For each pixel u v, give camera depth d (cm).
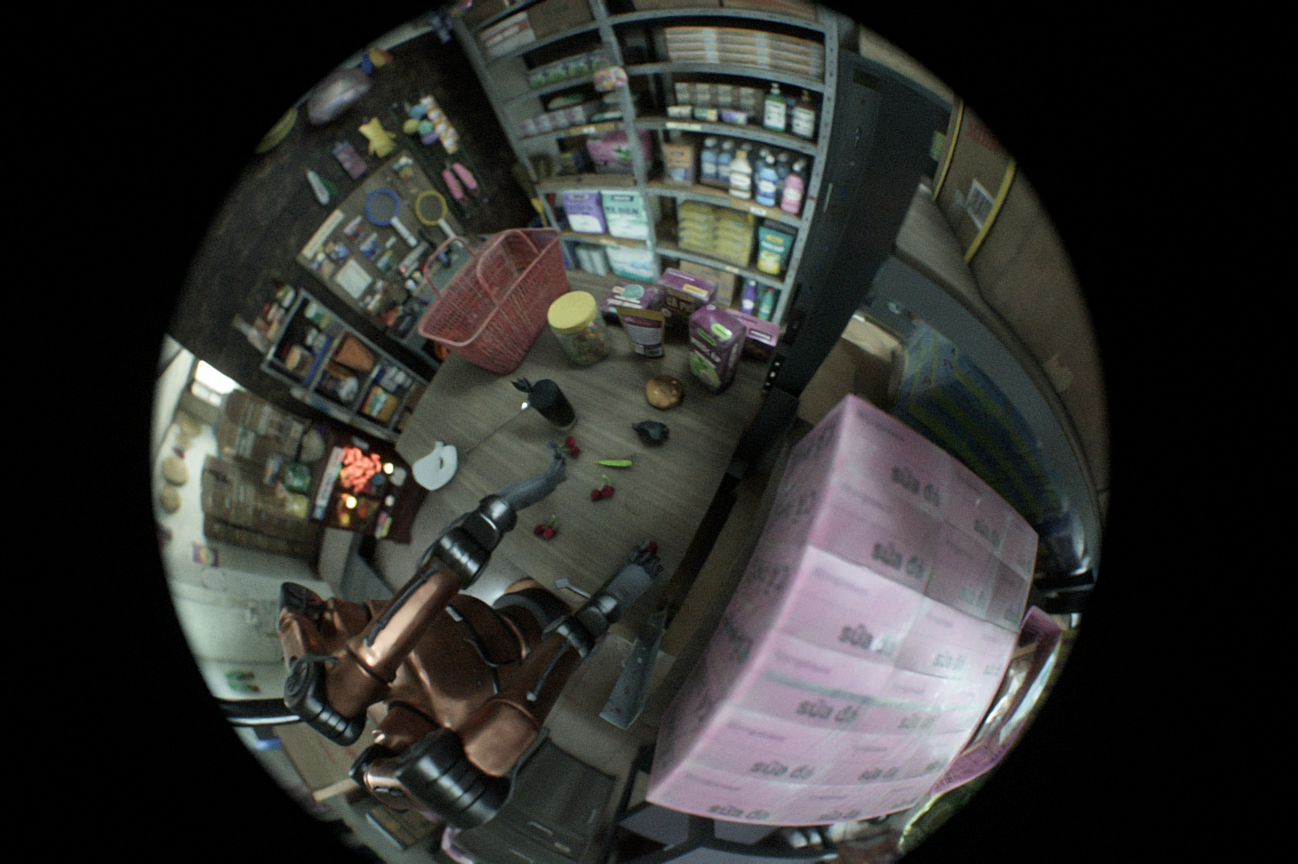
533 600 93.7
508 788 13.5
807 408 43.1
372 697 15.2
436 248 124.5
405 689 31.7
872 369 42.5
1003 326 7.9
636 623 54.4
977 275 8.7
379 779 9.4
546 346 78.1
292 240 47.3
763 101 48.5
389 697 30.2
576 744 122.5
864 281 15.5
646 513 60.5
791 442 33.5
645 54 47.3
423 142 76.3
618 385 70.1
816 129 49.0
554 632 38.6
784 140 57.3
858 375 42.8
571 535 62.0
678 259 187.6
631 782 85.9
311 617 24.5
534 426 71.2
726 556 55.7
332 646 27.4
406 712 28.6
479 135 102.6
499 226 171.3
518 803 64.3
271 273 45.2
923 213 12.0
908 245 11.1
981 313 8.9
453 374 83.1
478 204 144.0
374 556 184.5
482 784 12.1
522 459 69.3
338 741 8.8
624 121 75.3
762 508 32.1
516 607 90.6
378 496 151.0
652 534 59.1
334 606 31.9
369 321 122.2
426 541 178.1
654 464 63.2
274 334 55.0
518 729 19.1
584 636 40.5
